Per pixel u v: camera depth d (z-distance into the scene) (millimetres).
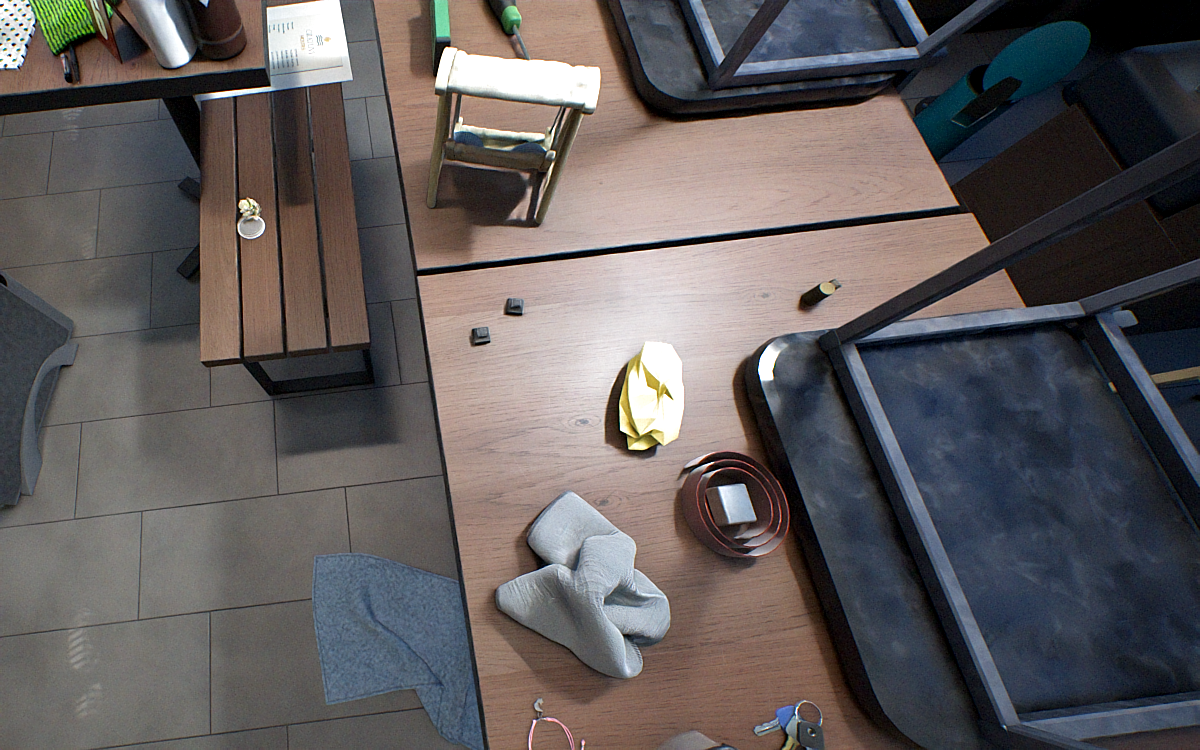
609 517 472
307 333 883
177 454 1289
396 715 1099
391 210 1503
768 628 440
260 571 1197
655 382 473
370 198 1518
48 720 1111
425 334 535
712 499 466
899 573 423
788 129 611
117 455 1292
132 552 1217
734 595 449
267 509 1241
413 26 667
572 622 420
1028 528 431
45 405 1305
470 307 542
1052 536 429
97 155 1592
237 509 1243
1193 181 967
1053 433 456
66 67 705
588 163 599
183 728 1100
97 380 1357
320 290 909
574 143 608
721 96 591
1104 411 461
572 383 513
